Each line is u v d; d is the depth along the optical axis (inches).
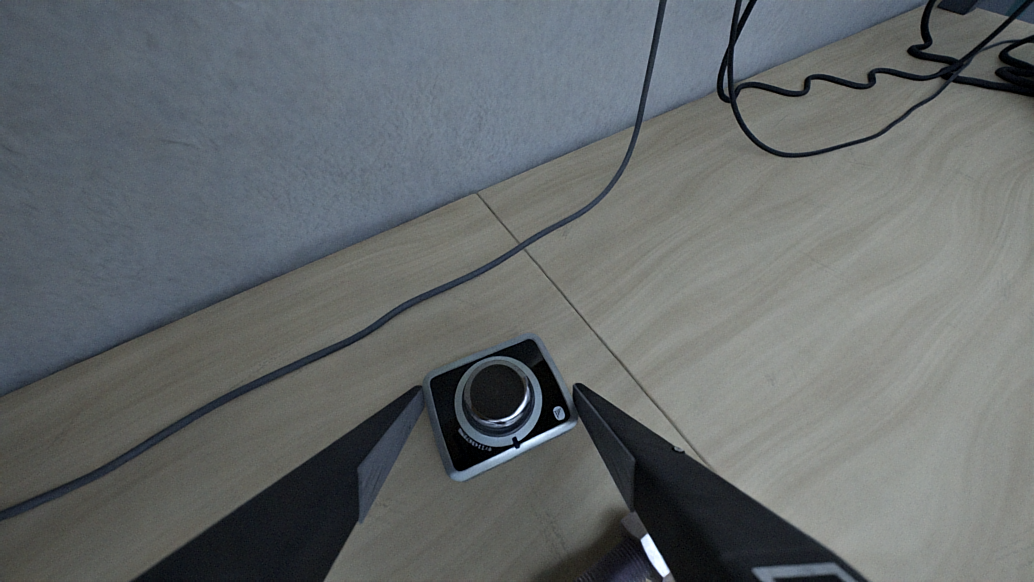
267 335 7.32
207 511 5.54
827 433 6.35
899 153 11.35
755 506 2.72
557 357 7.13
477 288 8.07
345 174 7.77
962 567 5.25
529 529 5.48
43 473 5.79
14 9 3.89
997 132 12.20
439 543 5.36
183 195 6.25
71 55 4.37
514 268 8.41
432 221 9.26
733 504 2.75
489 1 6.79
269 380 6.66
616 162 10.81
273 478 5.82
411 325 7.50
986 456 6.15
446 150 8.86
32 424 6.23
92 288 6.50
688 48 11.33
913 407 6.64
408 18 6.23
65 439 6.10
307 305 7.74
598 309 7.79
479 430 5.61
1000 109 13.12
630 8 8.83
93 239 5.95
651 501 3.17
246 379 6.78
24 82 4.31
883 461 6.09
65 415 6.33
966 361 7.19
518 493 5.76
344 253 8.60
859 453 6.16
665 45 10.60
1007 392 6.82
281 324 7.47
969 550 5.37
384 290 8.00
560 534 5.45
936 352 7.30
